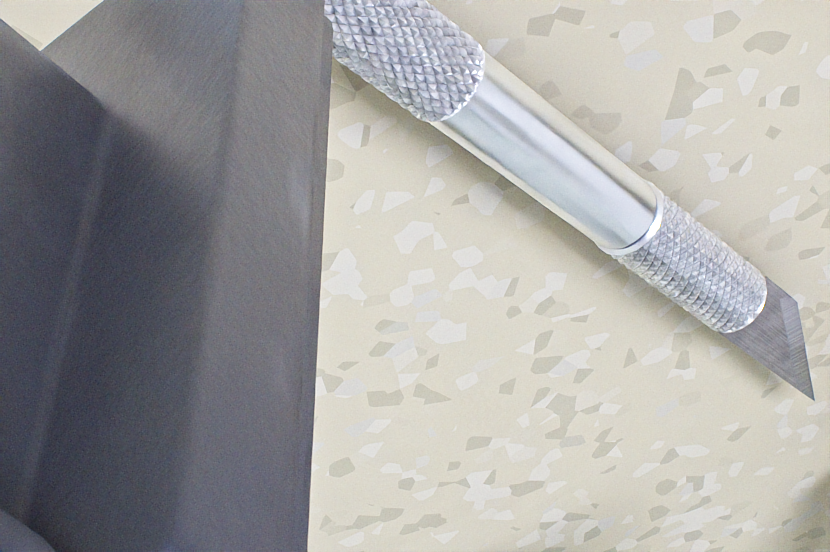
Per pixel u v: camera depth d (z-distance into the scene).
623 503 0.194
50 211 0.061
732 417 0.186
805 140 0.150
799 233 0.161
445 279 0.150
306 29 0.069
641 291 0.161
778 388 0.184
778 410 0.188
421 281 0.149
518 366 0.165
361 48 0.114
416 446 0.170
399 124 0.132
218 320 0.052
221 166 0.057
